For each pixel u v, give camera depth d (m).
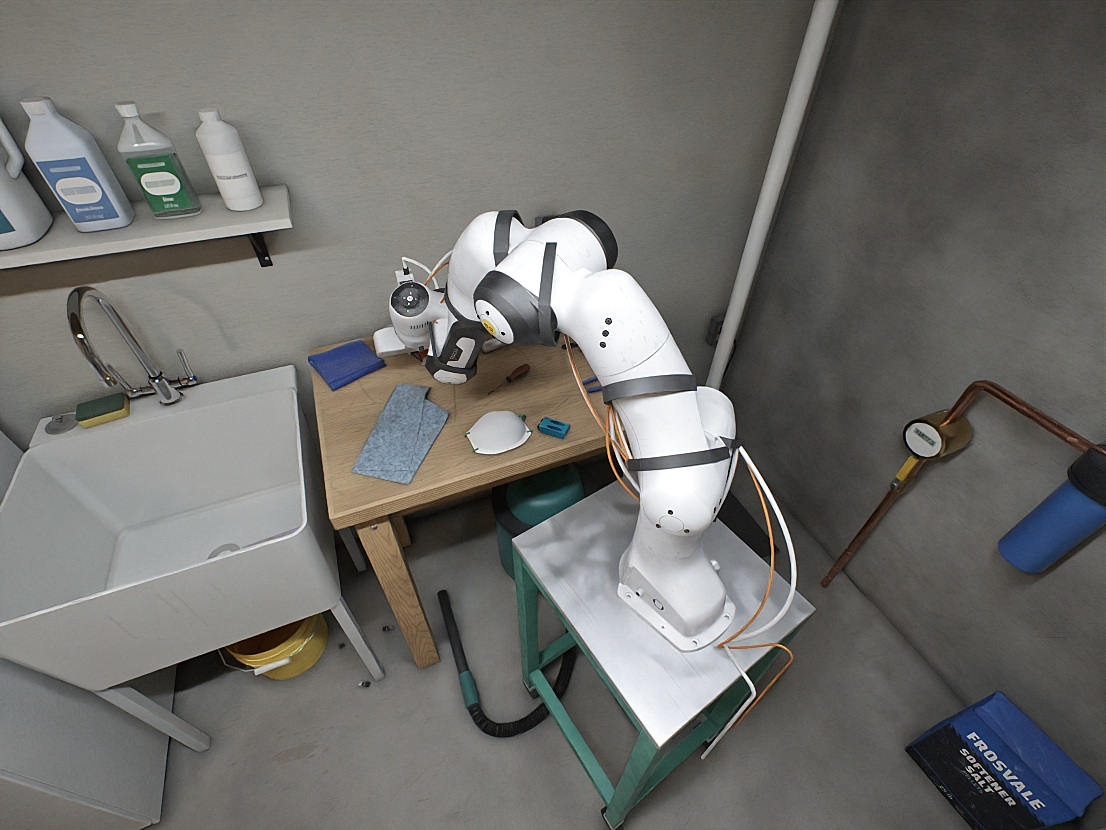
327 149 1.125
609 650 0.865
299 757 1.465
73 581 1.168
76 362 1.202
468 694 1.555
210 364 1.330
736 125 1.486
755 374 2.091
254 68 0.992
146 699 1.253
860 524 1.789
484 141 1.243
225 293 1.233
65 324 1.143
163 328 1.229
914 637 1.702
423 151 1.204
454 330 0.830
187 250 1.144
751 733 1.526
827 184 1.564
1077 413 1.139
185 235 0.954
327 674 1.629
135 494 1.341
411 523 2.047
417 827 1.355
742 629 0.809
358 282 1.344
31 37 0.856
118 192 0.950
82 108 0.934
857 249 1.528
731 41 1.323
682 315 1.910
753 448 2.228
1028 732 1.222
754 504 2.140
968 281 1.273
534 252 0.629
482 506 2.112
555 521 1.053
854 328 1.607
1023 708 1.425
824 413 1.809
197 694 1.581
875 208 1.444
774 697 1.599
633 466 0.701
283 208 1.036
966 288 1.281
